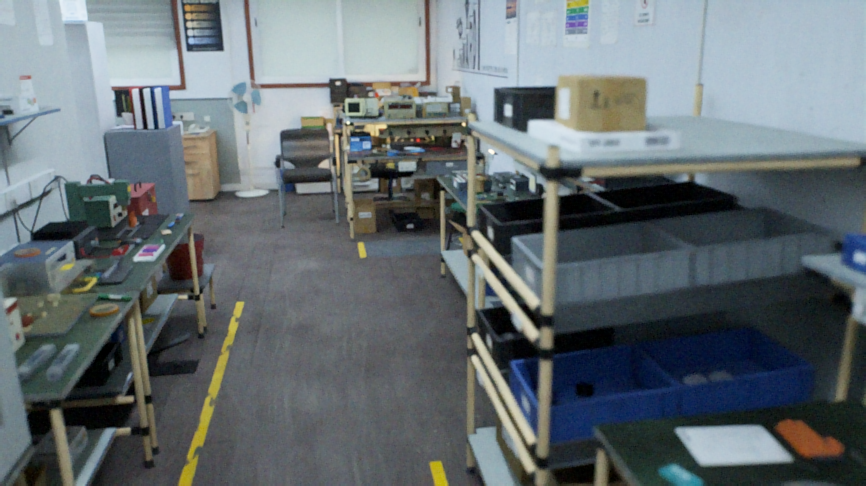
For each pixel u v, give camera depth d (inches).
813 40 79.38
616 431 65.72
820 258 64.93
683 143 71.83
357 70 329.15
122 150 211.21
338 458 114.11
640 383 83.84
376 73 330.95
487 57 232.82
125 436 121.21
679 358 86.67
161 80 315.88
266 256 226.19
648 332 92.53
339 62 326.47
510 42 203.84
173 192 216.97
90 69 204.21
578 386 82.99
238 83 321.00
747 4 91.15
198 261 166.96
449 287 195.27
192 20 310.65
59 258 110.13
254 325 169.58
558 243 79.84
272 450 116.57
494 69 224.39
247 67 319.78
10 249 111.67
